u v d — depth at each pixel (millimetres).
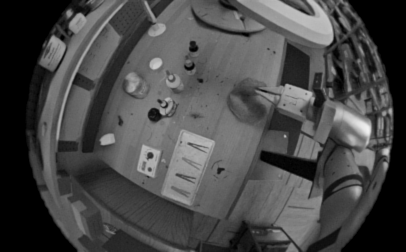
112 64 452
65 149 307
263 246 805
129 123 503
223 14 505
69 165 348
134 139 497
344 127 205
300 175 639
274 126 1401
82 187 318
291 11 118
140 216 408
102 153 490
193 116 506
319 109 253
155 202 569
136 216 394
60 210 183
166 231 390
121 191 502
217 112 507
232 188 480
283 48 538
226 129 501
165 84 518
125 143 495
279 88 361
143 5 368
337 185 131
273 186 1340
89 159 509
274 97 365
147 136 498
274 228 1140
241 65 526
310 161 585
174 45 536
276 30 143
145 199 551
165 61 528
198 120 504
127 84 455
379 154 110
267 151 1263
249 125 495
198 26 547
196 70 523
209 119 505
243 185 481
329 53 1398
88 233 189
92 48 310
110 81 485
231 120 504
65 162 320
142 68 526
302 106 305
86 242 170
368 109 1259
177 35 542
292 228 1263
